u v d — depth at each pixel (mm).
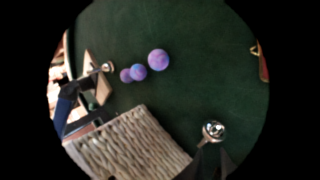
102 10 231
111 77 334
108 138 174
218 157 186
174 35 150
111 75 328
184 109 195
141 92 260
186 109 192
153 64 153
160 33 163
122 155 170
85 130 2571
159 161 197
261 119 114
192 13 122
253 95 114
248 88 115
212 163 203
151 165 183
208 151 197
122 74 222
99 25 265
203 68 143
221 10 100
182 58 157
